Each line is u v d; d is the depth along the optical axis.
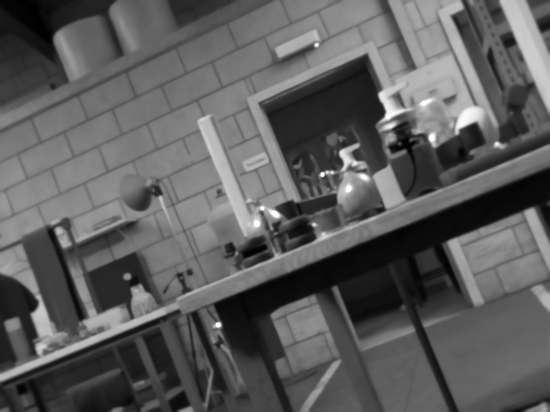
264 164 6.312
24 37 9.569
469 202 1.219
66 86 6.669
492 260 5.955
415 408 3.731
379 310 8.460
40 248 4.564
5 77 10.425
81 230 6.663
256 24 6.311
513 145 1.192
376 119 9.092
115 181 6.591
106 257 6.618
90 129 6.630
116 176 6.588
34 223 6.754
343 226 1.426
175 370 6.505
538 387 3.257
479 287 5.979
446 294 7.498
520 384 3.410
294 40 6.183
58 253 4.627
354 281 8.906
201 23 6.408
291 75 6.259
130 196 5.290
